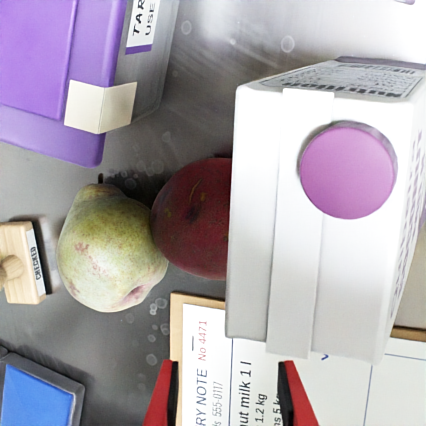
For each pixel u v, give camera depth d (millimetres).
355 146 206
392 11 387
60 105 354
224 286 470
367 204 210
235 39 424
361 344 236
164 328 495
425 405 436
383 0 387
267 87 236
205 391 491
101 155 364
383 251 225
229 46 426
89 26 340
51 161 492
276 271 238
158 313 493
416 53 389
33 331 539
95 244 414
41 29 346
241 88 229
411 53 390
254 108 228
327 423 464
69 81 351
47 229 508
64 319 525
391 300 233
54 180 495
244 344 470
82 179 487
